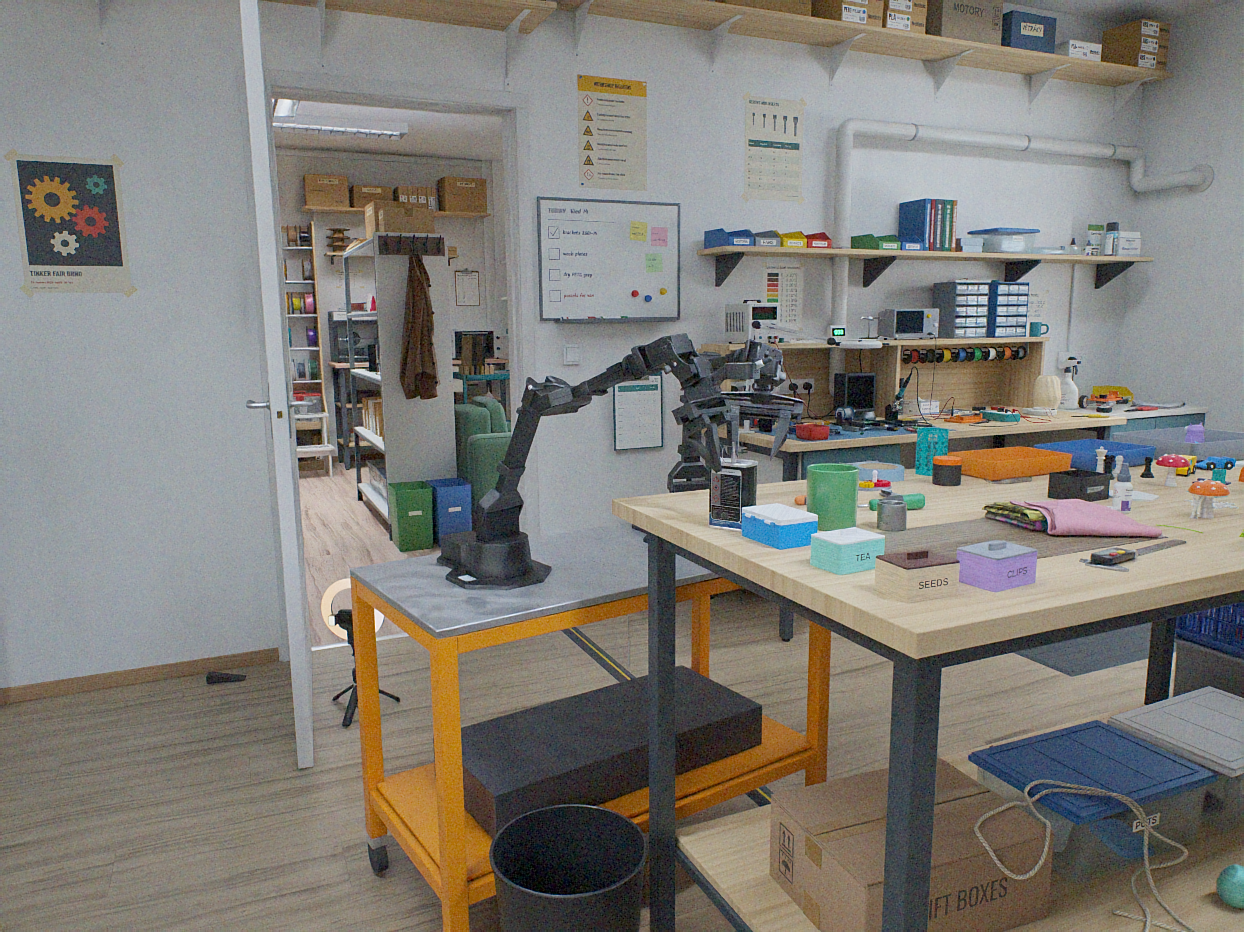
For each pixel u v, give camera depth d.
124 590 3.013
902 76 3.994
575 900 1.413
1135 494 1.617
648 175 3.565
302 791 2.345
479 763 1.830
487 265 8.211
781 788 2.333
